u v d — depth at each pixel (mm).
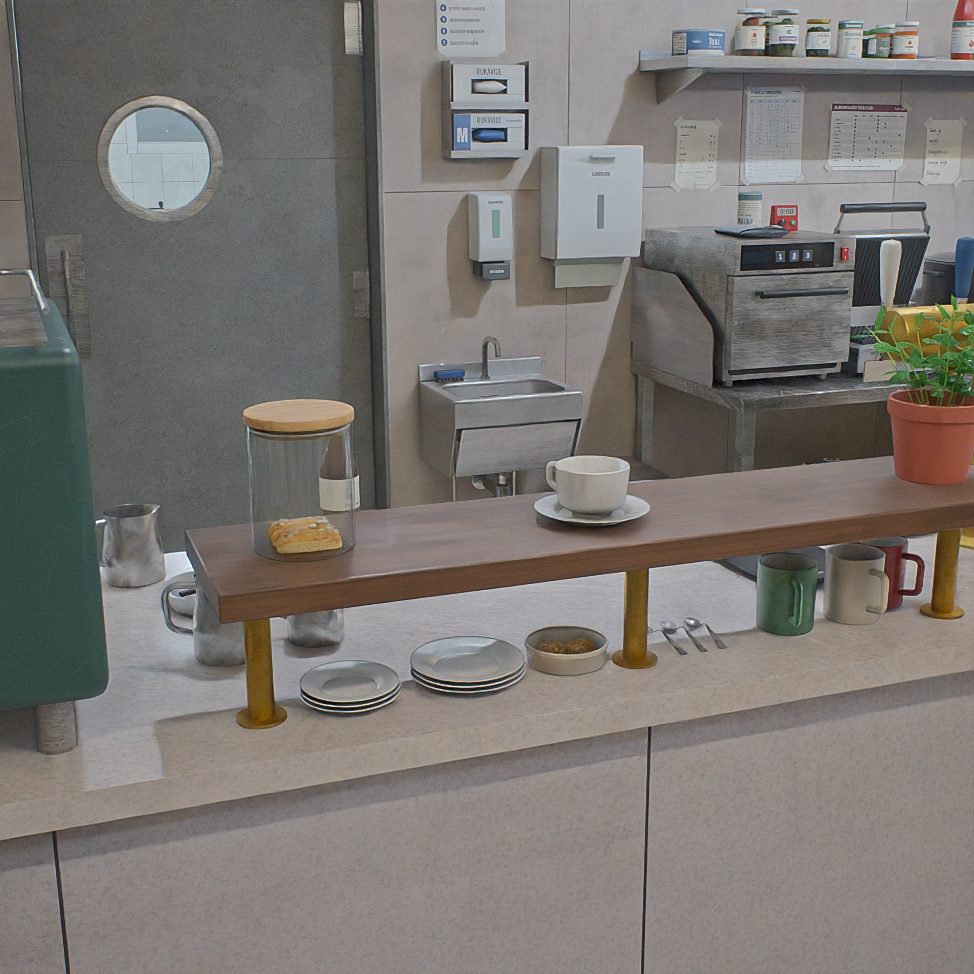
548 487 4256
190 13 3624
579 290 4125
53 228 3634
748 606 1913
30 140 3560
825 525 1619
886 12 4269
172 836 1485
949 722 1860
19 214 3499
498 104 3806
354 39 3795
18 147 3459
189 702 1597
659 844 1731
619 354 4229
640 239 4010
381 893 1600
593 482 1574
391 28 3724
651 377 4112
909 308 2038
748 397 3631
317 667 1629
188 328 3830
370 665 1638
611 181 3927
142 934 1501
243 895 1534
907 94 4371
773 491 1747
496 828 1635
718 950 1812
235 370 3908
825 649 1752
